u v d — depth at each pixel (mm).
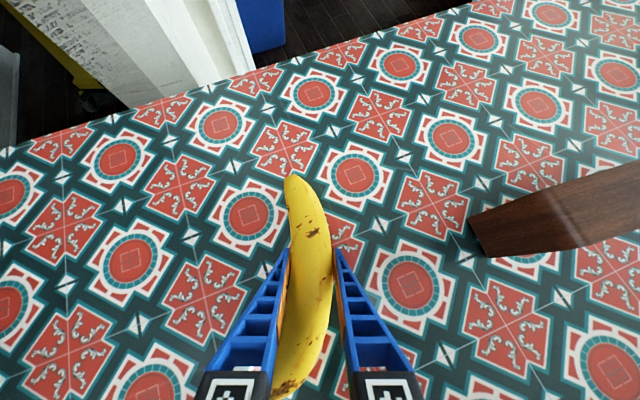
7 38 1436
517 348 160
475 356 159
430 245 184
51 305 175
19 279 182
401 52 253
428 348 161
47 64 1356
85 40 276
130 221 196
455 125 221
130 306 174
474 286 174
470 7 275
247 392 82
